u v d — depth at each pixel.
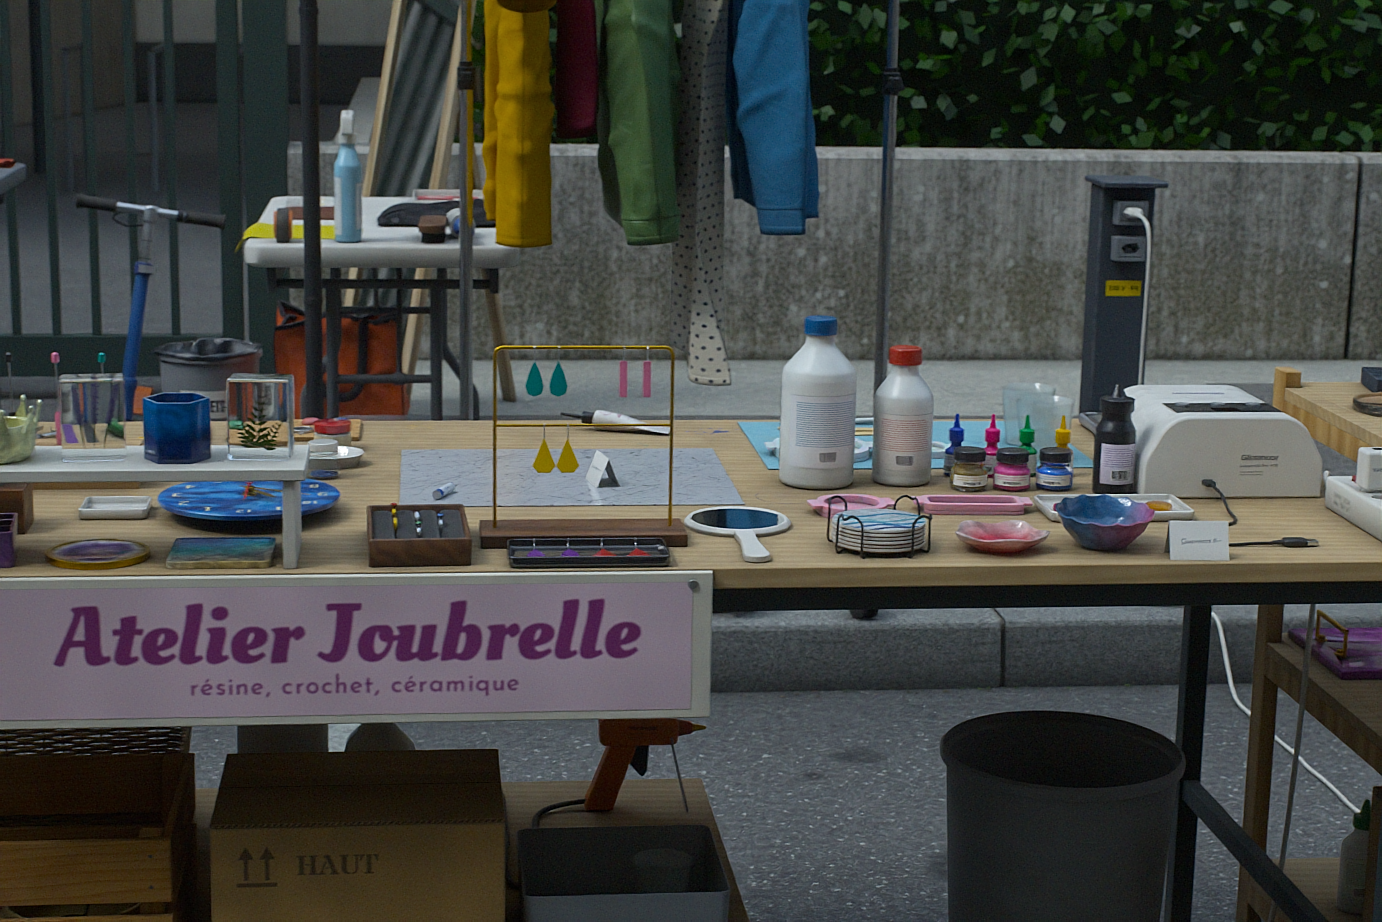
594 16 4.175
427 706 2.321
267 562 2.299
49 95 6.832
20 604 2.254
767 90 4.179
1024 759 3.071
